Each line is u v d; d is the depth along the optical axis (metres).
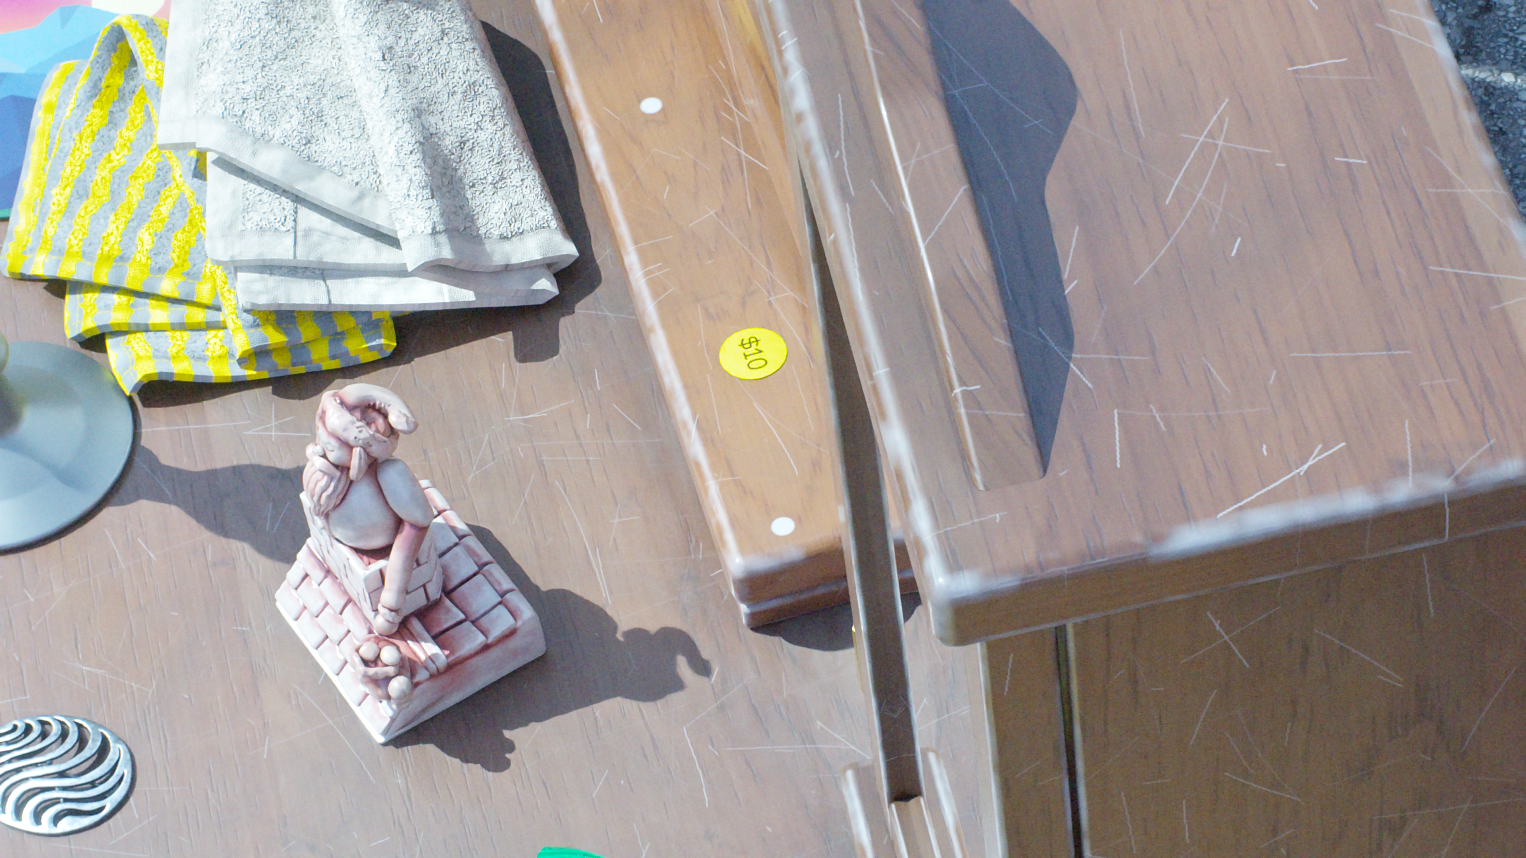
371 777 1.357
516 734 1.362
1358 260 0.853
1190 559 0.816
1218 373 0.838
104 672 1.394
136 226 1.489
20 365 1.472
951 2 0.910
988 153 0.881
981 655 0.849
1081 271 0.858
